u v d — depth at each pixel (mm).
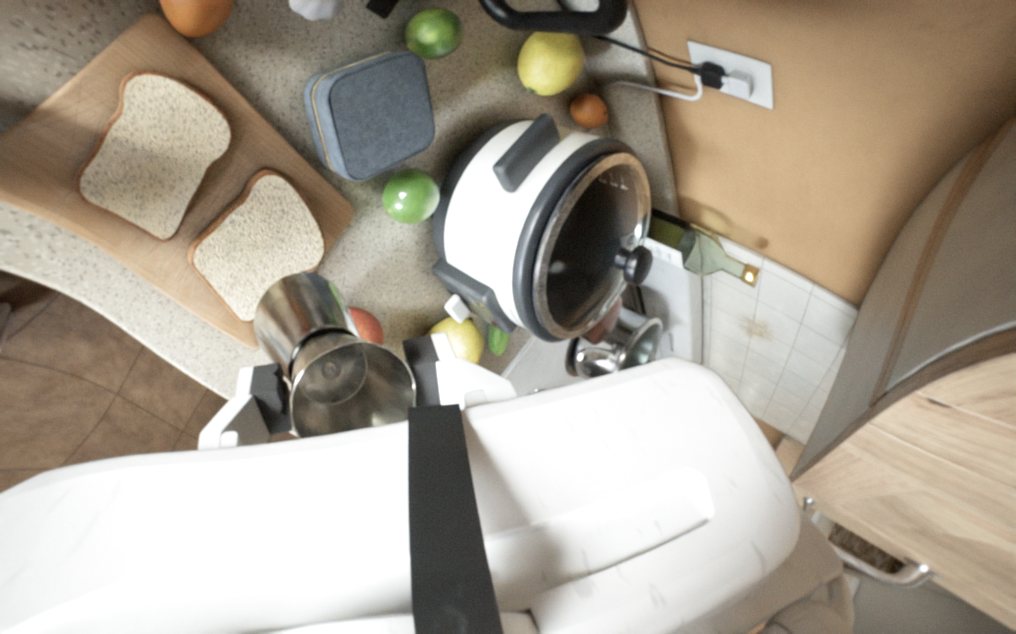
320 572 78
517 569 81
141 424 1166
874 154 391
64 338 911
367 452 104
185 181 300
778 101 448
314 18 290
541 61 487
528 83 515
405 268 551
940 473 235
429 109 418
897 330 273
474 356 593
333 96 345
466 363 145
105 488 84
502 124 524
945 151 346
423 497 85
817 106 405
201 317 370
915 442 225
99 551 72
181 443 1316
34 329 862
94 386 1007
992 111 314
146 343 344
